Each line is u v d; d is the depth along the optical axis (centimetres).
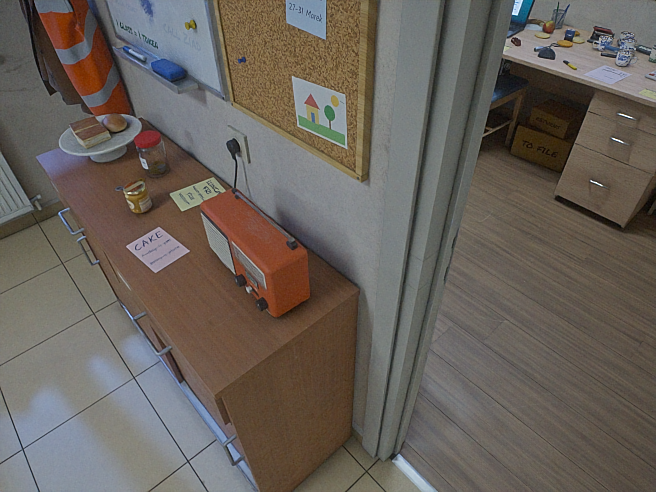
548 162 286.3
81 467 156.7
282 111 92.8
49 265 232.2
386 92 70.2
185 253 114.2
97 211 128.0
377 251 94.0
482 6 55.2
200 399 161.9
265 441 113.7
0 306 212.2
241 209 100.8
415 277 89.1
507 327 197.8
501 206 260.5
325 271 108.8
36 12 172.2
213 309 100.9
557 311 203.6
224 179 140.0
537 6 284.1
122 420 169.6
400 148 72.1
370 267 99.3
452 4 55.0
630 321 198.3
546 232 243.2
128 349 193.3
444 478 152.2
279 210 120.5
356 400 145.7
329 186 96.0
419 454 158.4
